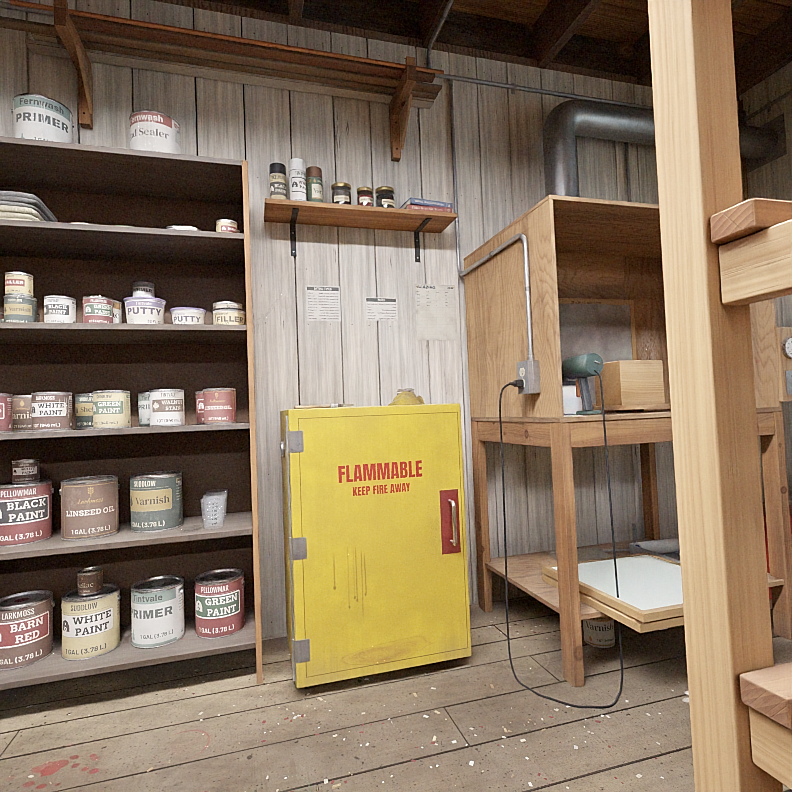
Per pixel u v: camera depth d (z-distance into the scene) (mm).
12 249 1780
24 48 1921
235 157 2117
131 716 1553
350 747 1366
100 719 1545
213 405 1757
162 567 1944
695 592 355
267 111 2163
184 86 2074
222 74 2068
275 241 2147
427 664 1795
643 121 2466
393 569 1695
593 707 1497
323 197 2213
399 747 1358
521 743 1356
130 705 1613
